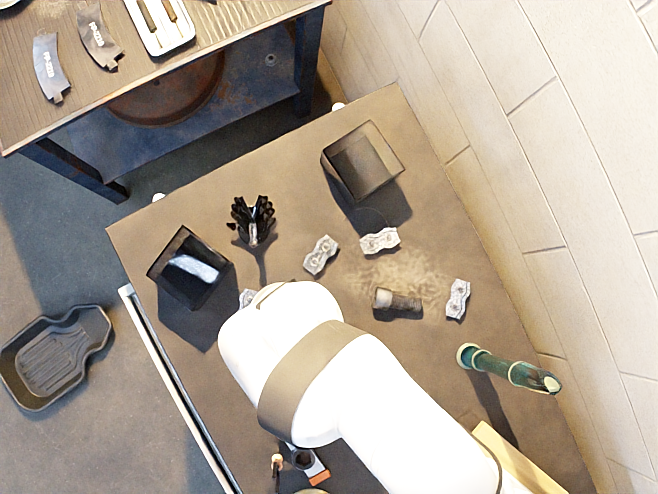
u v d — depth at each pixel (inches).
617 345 35.84
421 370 37.34
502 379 37.59
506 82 35.35
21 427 73.05
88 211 75.15
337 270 37.40
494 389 37.53
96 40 44.18
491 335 37.70
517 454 36.61
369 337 24.58
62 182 75.15
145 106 61.69
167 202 37.05
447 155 51.48
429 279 37.67
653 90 22.86
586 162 30.77
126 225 36.83
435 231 37.86
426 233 37.82
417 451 19.99
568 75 28.62
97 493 73.17
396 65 53.13
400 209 37.81
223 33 45.39
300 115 75.86
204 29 45.35
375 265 37.54
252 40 66.23
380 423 21.21
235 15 45.54
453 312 37.36
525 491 33.56
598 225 32.38
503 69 34.92
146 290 36.69
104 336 71.57
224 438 36.46
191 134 65.29
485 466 20.52
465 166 48.58
